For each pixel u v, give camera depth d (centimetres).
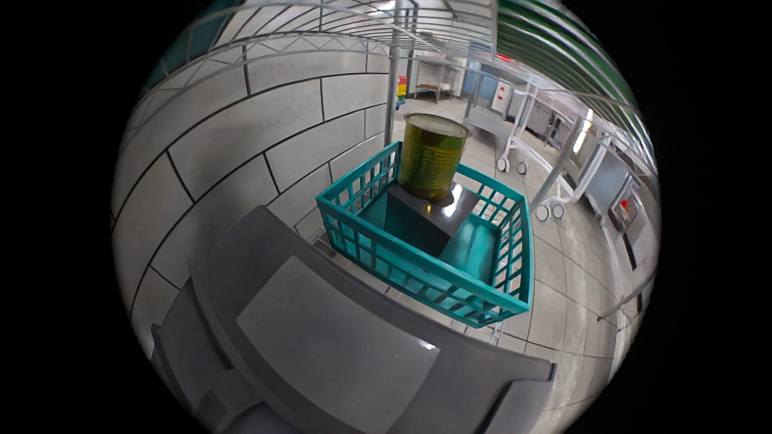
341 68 26.8
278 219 19.2
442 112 225.9
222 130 14.5
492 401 6.8
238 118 15.9
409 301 50.3
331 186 27.3
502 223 38.8
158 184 6.8
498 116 346.5
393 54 29.8
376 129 51.0
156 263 7.2
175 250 11.5
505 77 126.2
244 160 20.5
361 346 12.3
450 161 22.5
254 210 20.0
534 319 42.4
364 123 44.7
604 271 49.9
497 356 10.1
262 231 17.7
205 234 17.3
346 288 14.6
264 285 13.5
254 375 7.1
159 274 7.7
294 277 14.6
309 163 34.6
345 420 6.4
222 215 20.0
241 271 13.9
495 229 41.2
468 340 11.7
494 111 374.3
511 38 6.4
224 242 15.7
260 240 16.8
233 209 21.8
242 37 7.3
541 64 7.6
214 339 7.9
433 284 23.2
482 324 23.7
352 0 14.3
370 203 43.3
